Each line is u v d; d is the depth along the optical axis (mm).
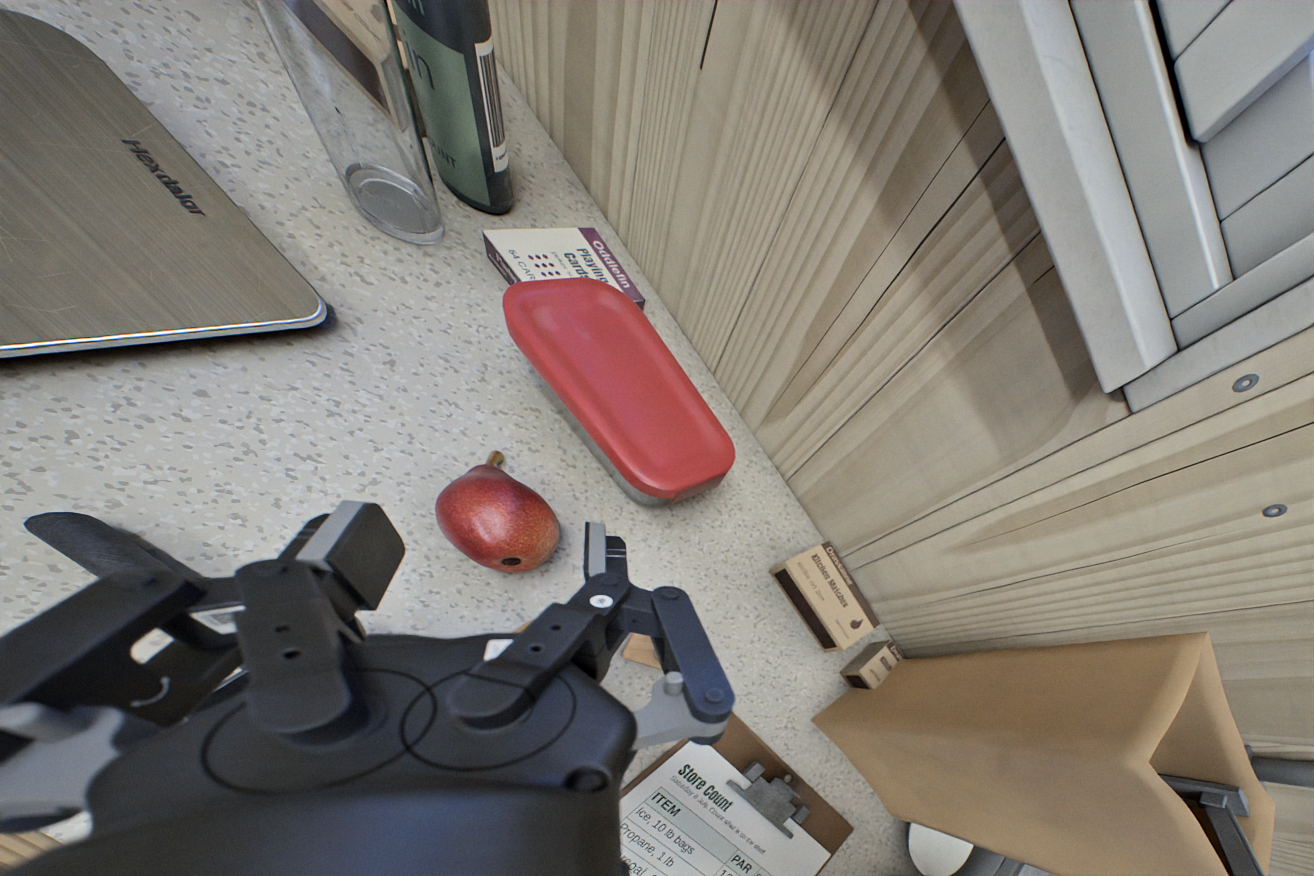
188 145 224
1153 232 181
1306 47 144
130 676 78
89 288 193
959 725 267
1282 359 170
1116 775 192
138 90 217
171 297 206
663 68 244
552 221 319
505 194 290
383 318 262
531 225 311
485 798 57
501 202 292
